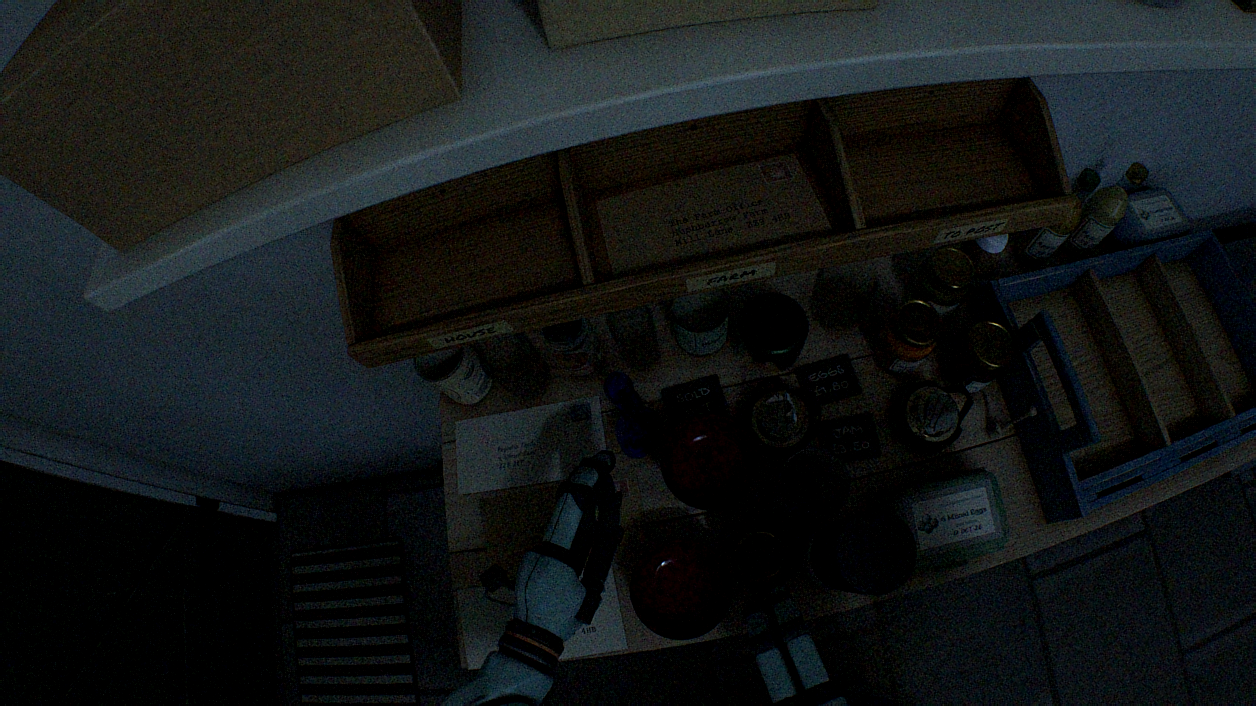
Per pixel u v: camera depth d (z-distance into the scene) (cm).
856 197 45.7
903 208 49.3
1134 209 63.8
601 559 54.3
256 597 142.6
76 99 15.4
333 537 154.9
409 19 18.2
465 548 69.8
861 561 41.0
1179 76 45.2
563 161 48.3
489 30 24.5
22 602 71.5
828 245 45.8
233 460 124.0
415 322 53.3
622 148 50.7
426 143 21.8
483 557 69.0
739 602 62.0
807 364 71.4
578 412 74.3
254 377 83.5
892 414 66.1
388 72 20.1
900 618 122.0
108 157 18.6
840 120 50.3
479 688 41.3
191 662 108.6
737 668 124.7
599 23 21.5
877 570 40.5
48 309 52.6
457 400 75.8
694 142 51.3
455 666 135.1
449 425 77.0
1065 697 104.1
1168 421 57.3
